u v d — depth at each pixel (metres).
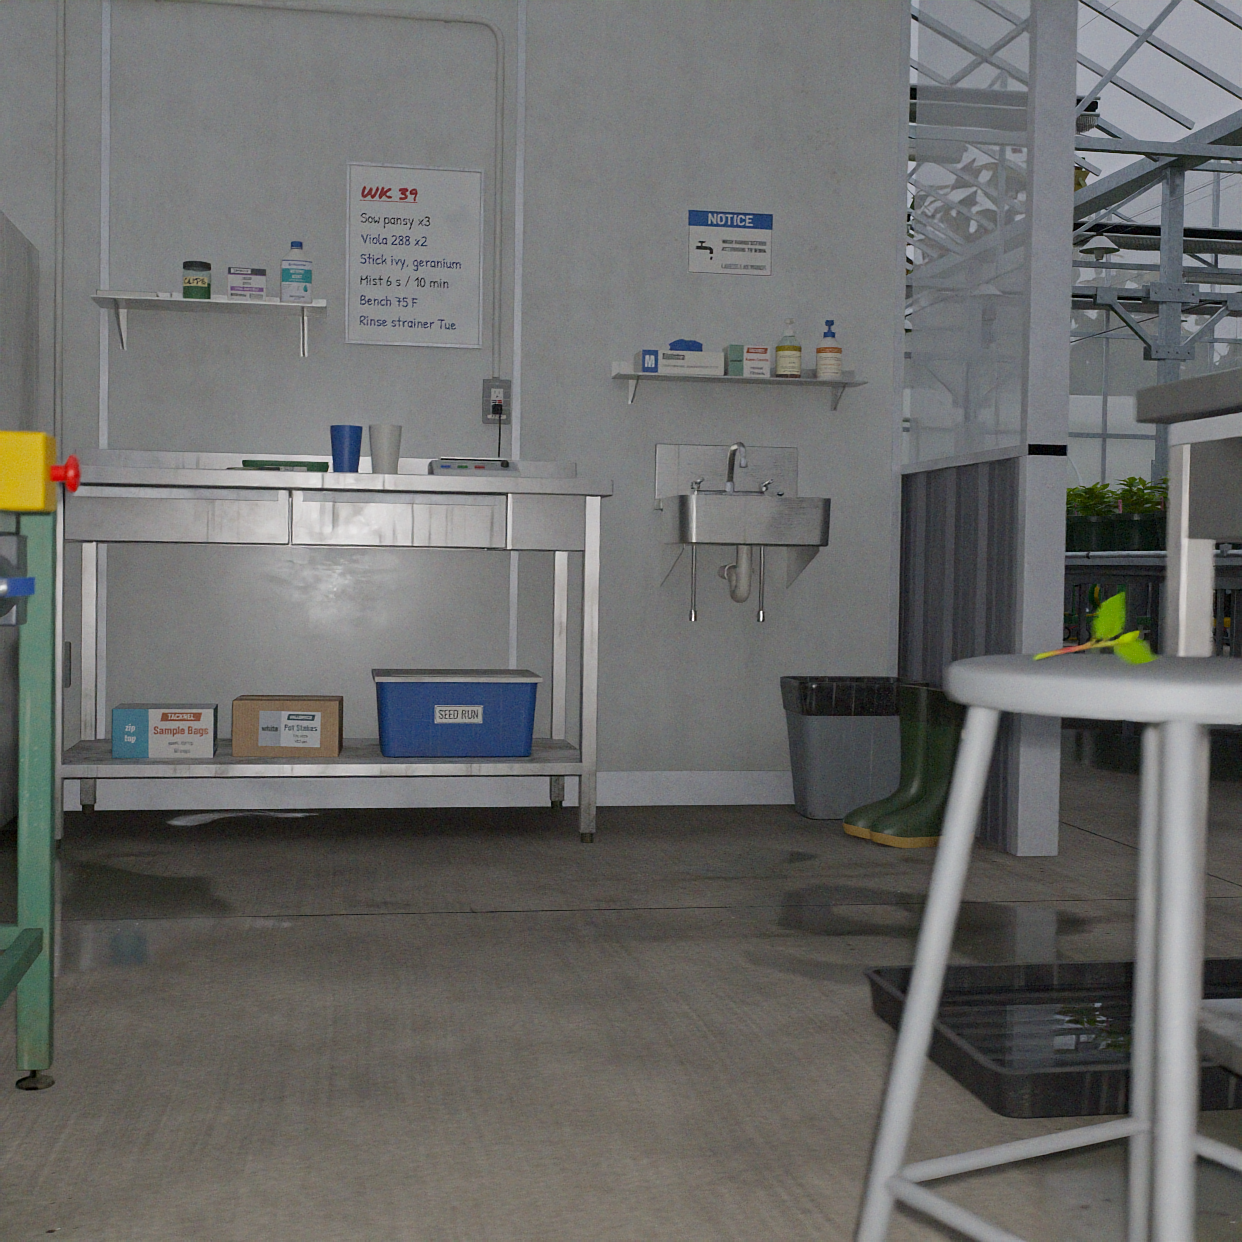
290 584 4.589
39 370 4.457
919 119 4.911
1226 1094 2.128
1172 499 1.874
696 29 4.735
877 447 4.867
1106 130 10.562
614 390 4.727
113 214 4.477
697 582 4.787
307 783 4.609
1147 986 1.423
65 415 4.472
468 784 4.686
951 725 4.143
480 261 4.638
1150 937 1.414
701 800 4.804
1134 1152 1.459
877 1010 2.548
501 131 4.626
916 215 4.927
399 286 4.604
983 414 4.402
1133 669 1.183
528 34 4.654
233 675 4.570
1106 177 11.340
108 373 4.488
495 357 4.643
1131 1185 1.469
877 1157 1.309
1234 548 5.687
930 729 4.187
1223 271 14.326
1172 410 1.814
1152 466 17.478
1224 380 1.708
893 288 4.860
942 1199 1.255
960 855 1.285
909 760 4.288
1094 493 5.979
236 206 4.532
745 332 4.788
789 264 4.804
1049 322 3.995
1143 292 10.628
